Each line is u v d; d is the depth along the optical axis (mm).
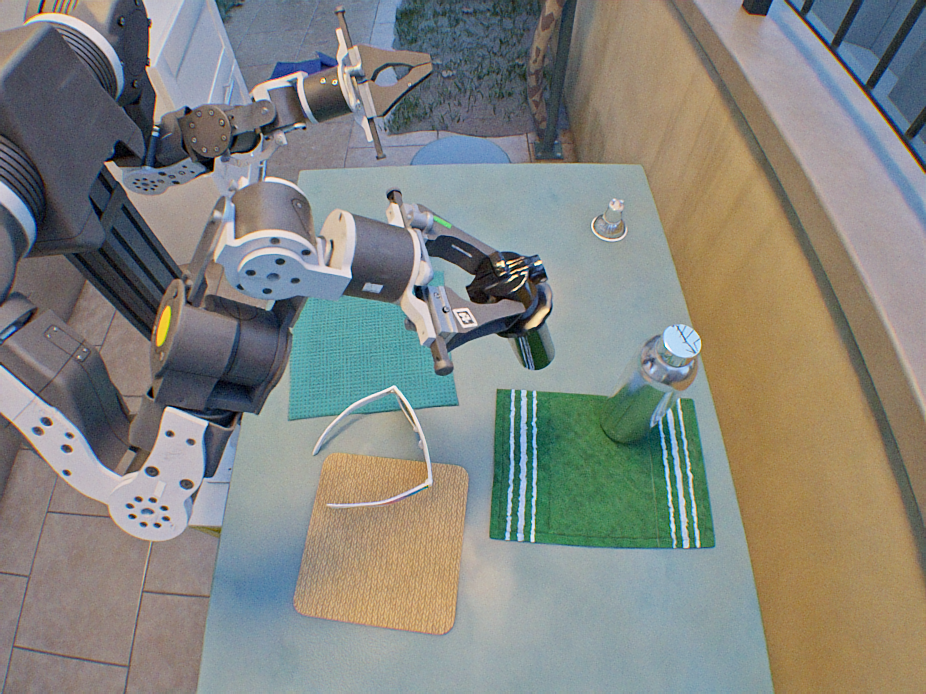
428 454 592
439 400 682
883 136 654
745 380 821
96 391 326
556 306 758
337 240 315
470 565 576
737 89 761
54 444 300
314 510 609
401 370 708
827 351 611
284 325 329
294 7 2867
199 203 1573
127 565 1259
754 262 784
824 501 610
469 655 526
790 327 692
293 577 572
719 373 914
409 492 576
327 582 566
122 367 1580
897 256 532
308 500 619
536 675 514
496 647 530
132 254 470
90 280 470
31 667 1111
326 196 896
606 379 694
